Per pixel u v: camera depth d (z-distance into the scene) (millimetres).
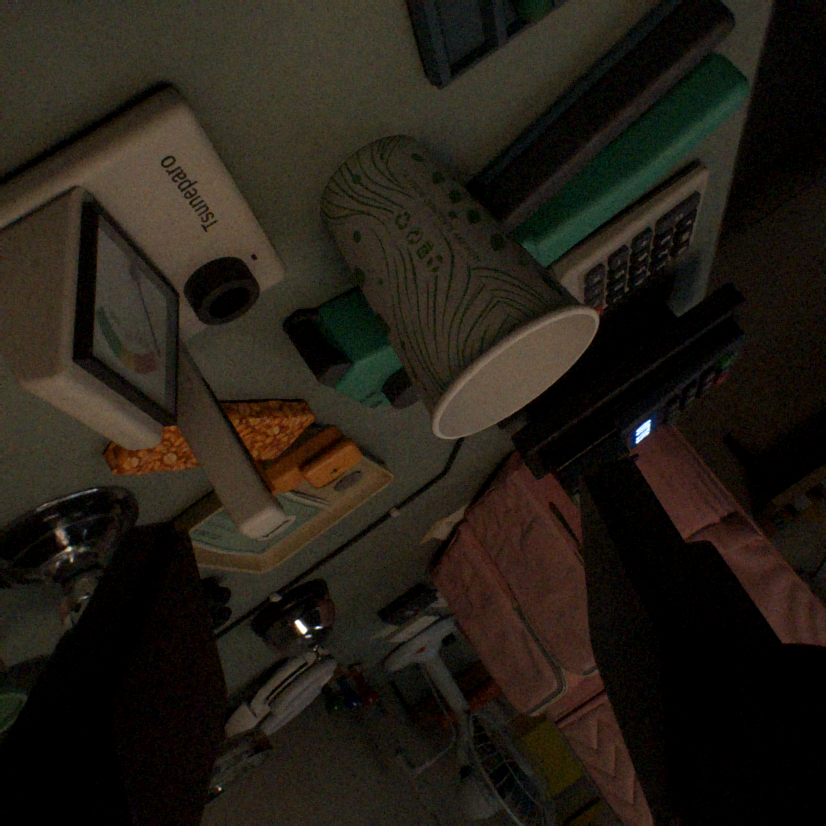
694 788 91
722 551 831
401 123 371
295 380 506
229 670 985
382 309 360
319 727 1447
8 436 394
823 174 2991
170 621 109
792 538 2725
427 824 1630
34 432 403
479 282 335
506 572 970
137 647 97
